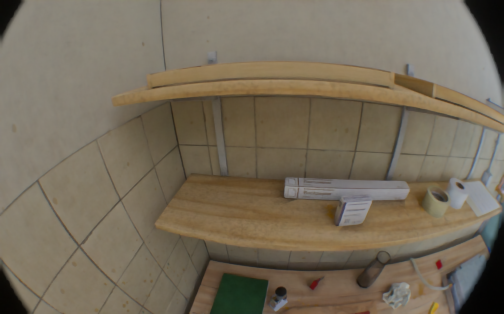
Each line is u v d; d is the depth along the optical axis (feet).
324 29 1.252
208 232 1.345
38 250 0.460
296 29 1.308
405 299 1.341
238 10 1.317
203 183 1.925
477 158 1.121
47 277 0.453
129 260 1.210
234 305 1.926
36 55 0.435
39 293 0.341
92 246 0.876
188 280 2.204
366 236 1.133
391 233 1.088
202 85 0.817
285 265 2.738
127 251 1.208
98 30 0.815
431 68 1.068
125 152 1.265
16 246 0.318
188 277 2.213
